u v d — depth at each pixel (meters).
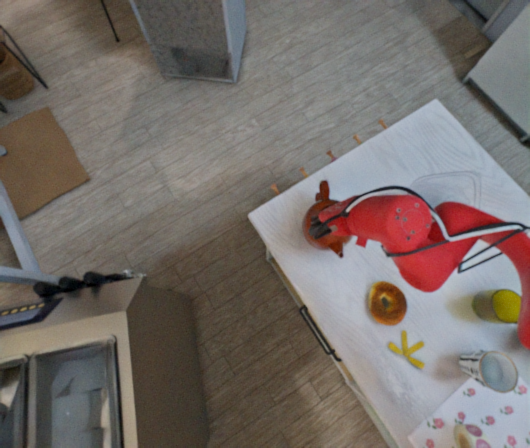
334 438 1.397
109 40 2.036
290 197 0.848
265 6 2.110
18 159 1.791
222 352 1.501
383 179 0.861
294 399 1.442
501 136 1.821
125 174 1.766
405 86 1.922
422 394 0.712
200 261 1.625
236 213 1.697
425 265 0.421
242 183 1.746
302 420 1.418
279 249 0.808
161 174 1.765
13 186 1.744
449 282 0.782
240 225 1.678
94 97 1.913
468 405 0.705
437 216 0.432
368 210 0.465
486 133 1.827
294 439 1.397
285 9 2.102
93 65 1.981
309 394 1.448
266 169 1.769
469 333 0.748
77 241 1.659
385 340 0.745
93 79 1.951
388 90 1.915
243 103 1.893
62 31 2.059
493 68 1.707
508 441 0.686
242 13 1.839
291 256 0.803
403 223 0.412
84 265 1.623
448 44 2.011
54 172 1.766
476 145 0.889
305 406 1.434
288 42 2.023
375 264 0.796
